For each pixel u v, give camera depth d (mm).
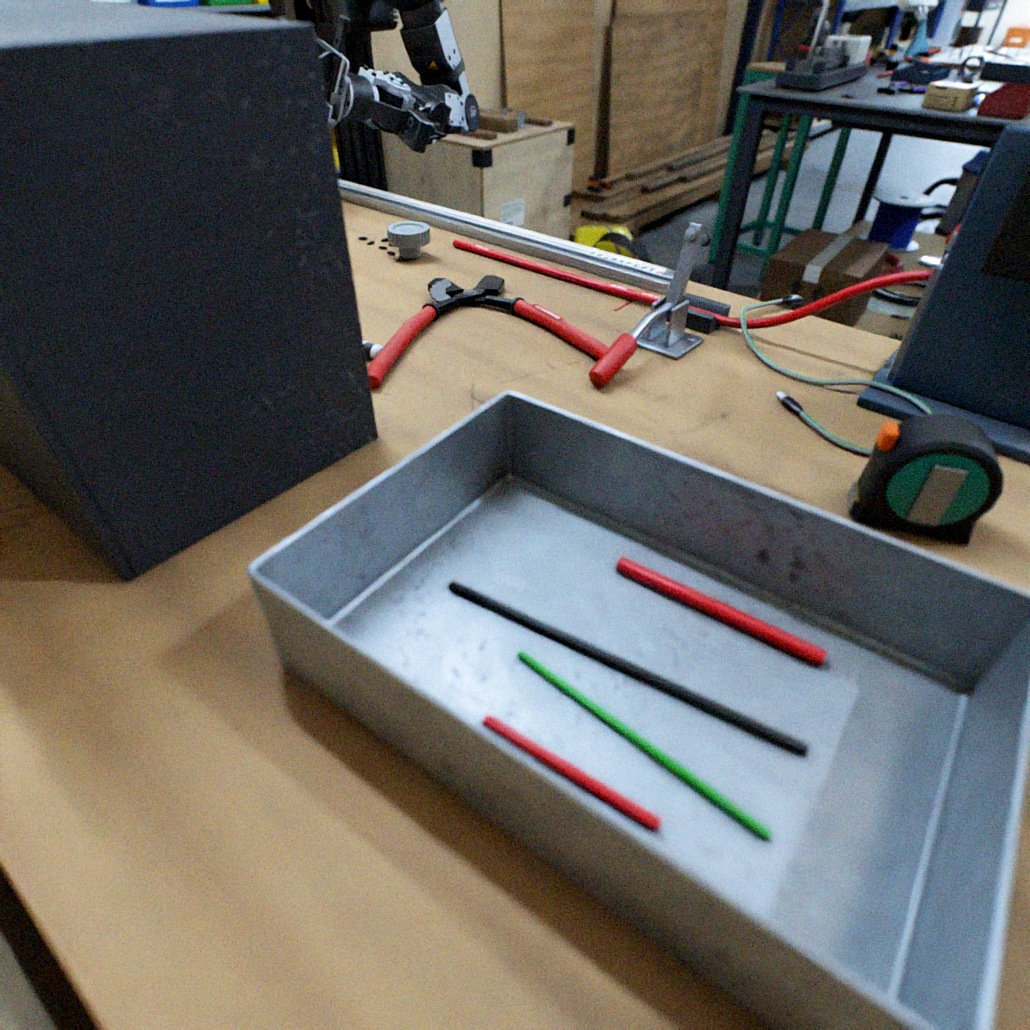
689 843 267
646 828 271
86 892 252
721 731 305
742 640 346
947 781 287
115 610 359
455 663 332
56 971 355
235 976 232
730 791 284
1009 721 252
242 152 321
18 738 300
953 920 215
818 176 4660
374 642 341
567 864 249
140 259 305
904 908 249
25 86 247
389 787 286
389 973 234
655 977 235
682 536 387
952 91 1590
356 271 739
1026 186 400
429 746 268
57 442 312
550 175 2767
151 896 251
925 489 390
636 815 270
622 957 239
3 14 338
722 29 4652
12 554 390
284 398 405
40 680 324
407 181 2718
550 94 3573
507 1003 228
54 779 286
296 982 231
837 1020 190
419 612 357
